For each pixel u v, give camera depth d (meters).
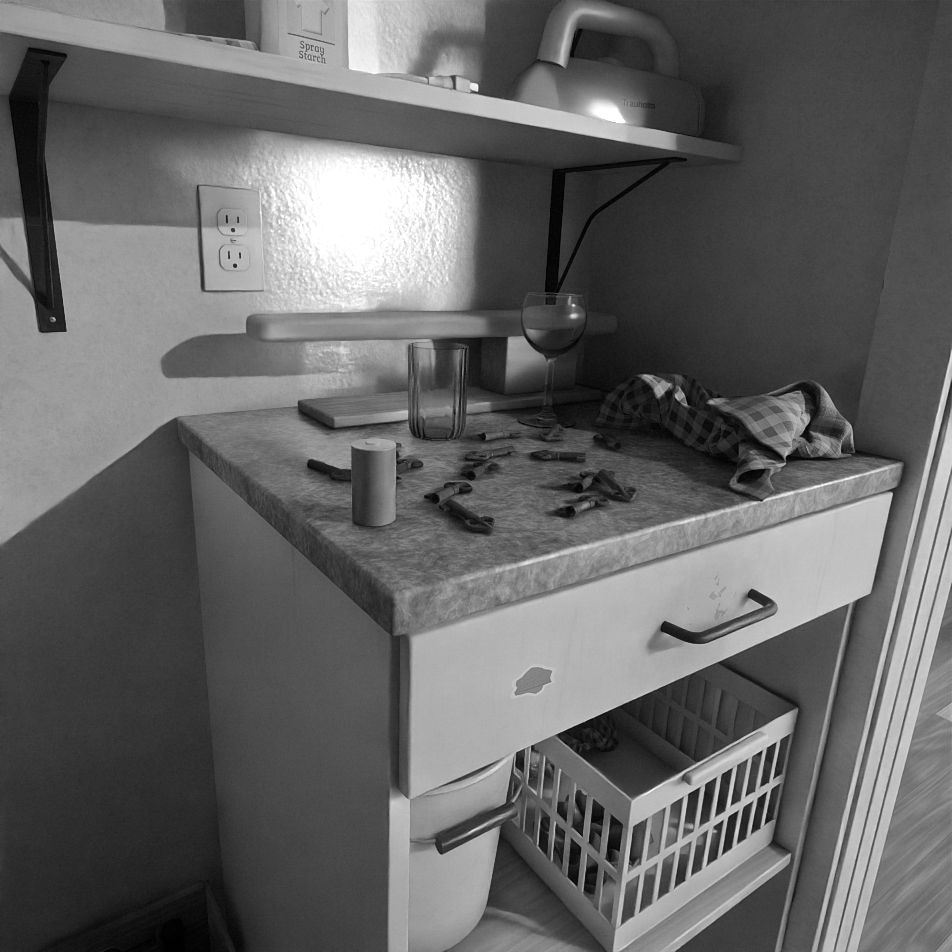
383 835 0.505
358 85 0.604
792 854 0.938
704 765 0.782
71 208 0.727
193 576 0.902
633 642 0.577
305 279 0.885
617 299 1.109
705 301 0.977
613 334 1.126
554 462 0.713
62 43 0.485
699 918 0.838
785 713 0.880
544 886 0.872
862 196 0.791
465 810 0.713
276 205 0.842
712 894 0.871
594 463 0.715
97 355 0.776
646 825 0.755
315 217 0.872
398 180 0.921
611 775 1.059
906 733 0.929
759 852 0.936
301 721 0.624
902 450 0.777
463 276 1.014
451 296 1.012
